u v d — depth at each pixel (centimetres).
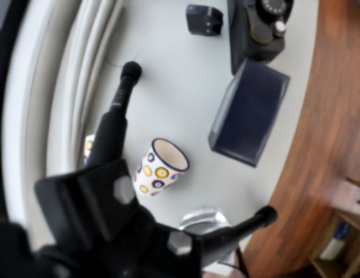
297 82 15.8
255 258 94.5
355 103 74.1
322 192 83.4
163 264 6.0
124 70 15.0
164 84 17.9
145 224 8.0
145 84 18.2
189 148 18.3
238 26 11.0
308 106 79.6
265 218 14.7
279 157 17.1
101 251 5.1
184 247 6.9
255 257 94.4
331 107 77.3
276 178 17.4
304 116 80.6
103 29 15.4
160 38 17.3
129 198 7.3
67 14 18.1
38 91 18.6
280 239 90.6
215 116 17.6
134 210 8.2
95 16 14.1
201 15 12.7
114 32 17.6
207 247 8.7
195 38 16.8
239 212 18.5
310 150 82.1
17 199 19.1
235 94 8.5
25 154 18.8
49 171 21.9
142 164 15.2
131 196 7.5
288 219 88.4
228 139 8.8
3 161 18.6
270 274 94.6
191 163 18.5
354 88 73.1
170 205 19.5
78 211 5.1
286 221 88.7
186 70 17.4
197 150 18.3
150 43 17.5
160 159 13.5
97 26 14.3
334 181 81.5
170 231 8.5
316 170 82.8
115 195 6.8
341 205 82.1
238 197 18.3
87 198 5.4
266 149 17.2
